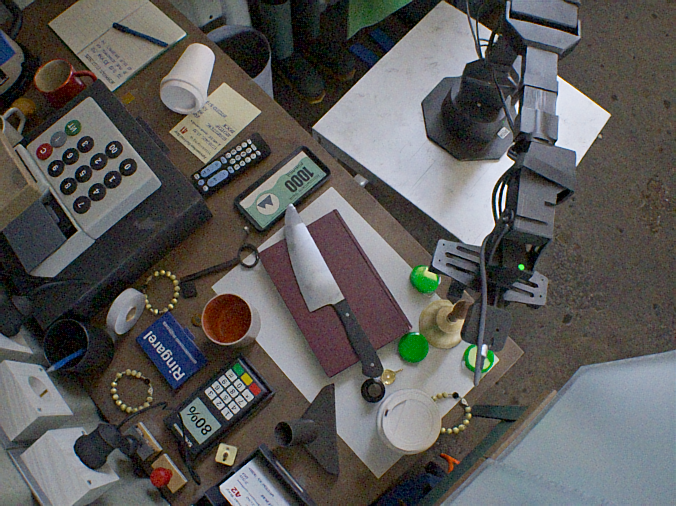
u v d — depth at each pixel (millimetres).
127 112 825
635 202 1673
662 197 1679
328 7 1917
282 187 876
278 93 1801
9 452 471
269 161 896
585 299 1577
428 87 1038
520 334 1549
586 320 1558
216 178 865
